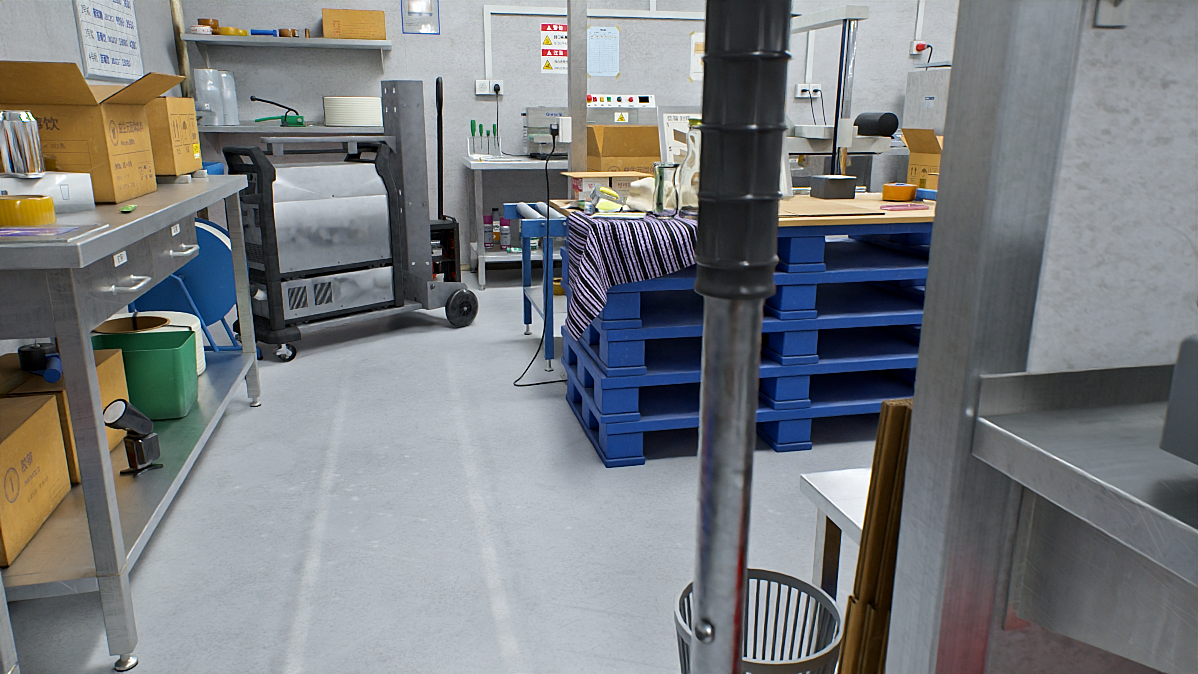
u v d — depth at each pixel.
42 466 1.702
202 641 1.647
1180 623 0.512
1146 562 0.533
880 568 0.729
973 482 0.609
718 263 0.440
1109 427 0.574
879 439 0.696
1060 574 0.603
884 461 0.696
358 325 4.073
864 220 2.395
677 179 2.821
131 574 1.884
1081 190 0.568
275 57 4.951
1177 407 0.490
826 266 2.527
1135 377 0.614
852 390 2.710
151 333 2.366
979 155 0.560
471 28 5.155
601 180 2.658
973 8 0.559
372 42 4.756
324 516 2.150
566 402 3.001
